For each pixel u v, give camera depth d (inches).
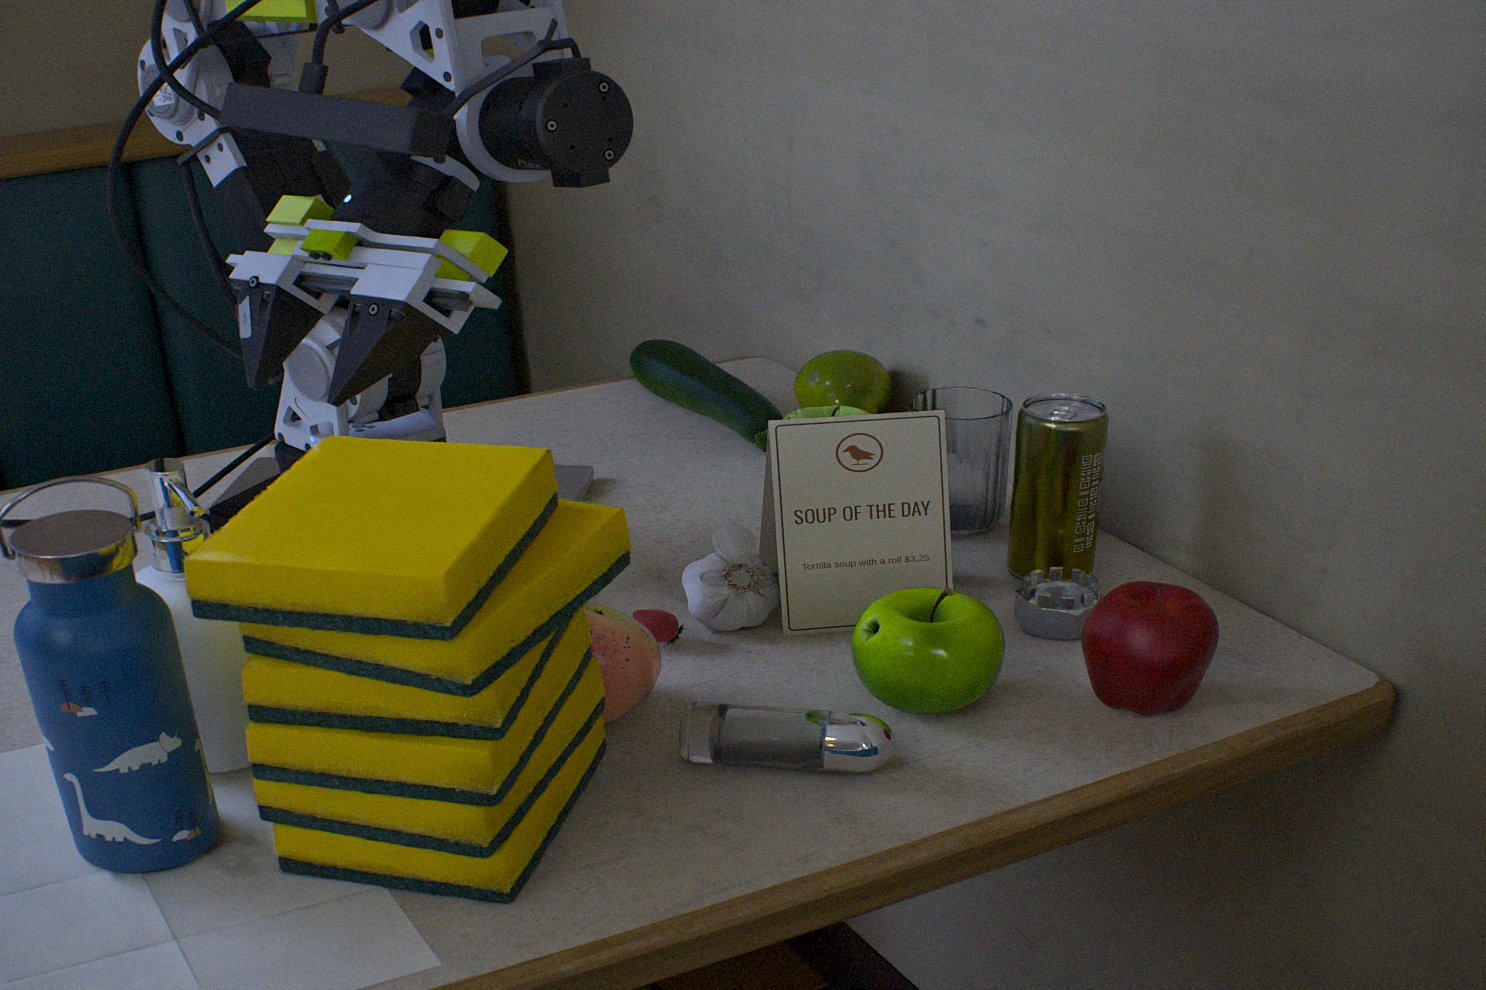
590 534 31.92
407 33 34.51
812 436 40.23
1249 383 40.26
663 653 40.34
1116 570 44.08
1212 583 43.38
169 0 39.75
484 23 34.36
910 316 51.79
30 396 68.61
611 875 32.31
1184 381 42.21
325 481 31.23
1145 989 50.67
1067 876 52.76
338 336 41.17
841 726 34.87
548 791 33.04
